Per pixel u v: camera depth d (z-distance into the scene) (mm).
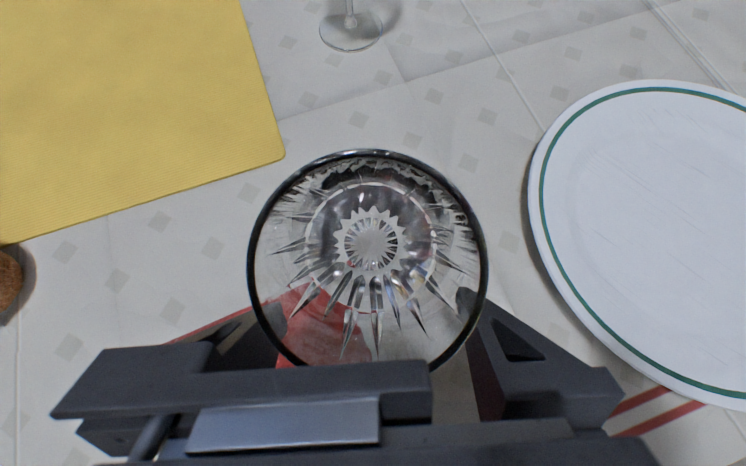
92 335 227
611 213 243
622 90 263
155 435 64
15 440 207
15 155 272
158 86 294
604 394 79
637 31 312
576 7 324
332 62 304
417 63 303
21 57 307
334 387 63
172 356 74
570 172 248
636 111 263
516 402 81
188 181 262
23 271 242
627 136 264
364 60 305
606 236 237
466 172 265
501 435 60
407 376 64
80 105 288
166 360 73
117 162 269
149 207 258
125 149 273
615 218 242
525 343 96
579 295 212
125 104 288
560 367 86
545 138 248
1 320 231
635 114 263
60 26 319
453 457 51
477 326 102
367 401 63
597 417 86
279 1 331
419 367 65
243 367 92
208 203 259
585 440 51
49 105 288
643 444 50
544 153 245
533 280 236
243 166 266
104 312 232
